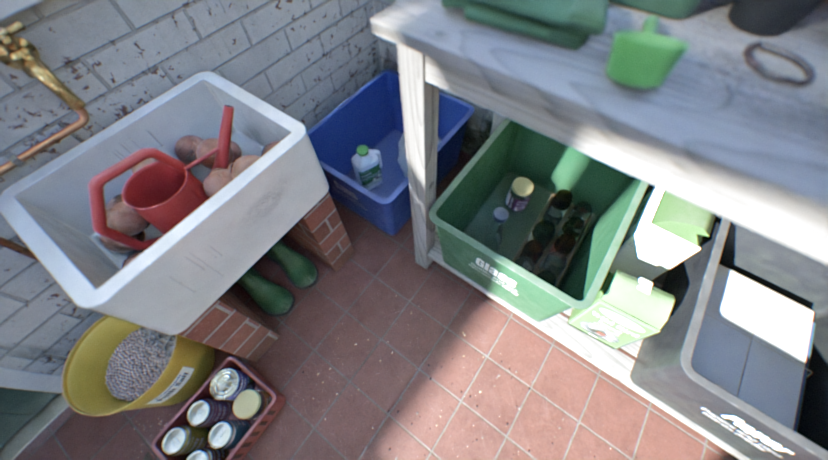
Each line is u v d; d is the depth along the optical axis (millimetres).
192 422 877
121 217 664
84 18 628
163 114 775
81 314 899
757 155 334
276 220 760
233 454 854
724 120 360
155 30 725
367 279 1199
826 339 877
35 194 658
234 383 927
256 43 923
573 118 434
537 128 480
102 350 913
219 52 855
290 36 998
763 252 917
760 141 344
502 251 1107
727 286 918
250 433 878
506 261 782
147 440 955
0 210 615
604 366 927
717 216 1001
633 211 848
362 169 1270
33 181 649
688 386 712
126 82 729
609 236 859
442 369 1043
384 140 1537
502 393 1006
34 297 788
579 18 388
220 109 881
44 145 654
